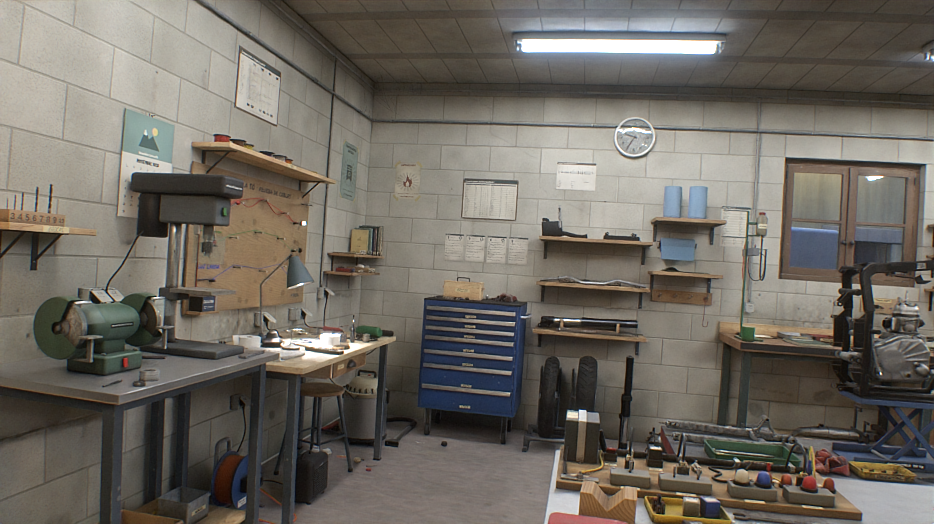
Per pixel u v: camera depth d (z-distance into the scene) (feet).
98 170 7.193
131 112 7.629
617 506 3.127
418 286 15.995
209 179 7.371
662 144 14.887
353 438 13.188
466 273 15.760
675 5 10.309
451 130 15.887
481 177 15.721
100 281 7.343
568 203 15.298
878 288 13.904
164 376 6.129
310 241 13.128
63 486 6.895
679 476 3.635
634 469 3.950
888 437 8.186
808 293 14.203
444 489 11.005
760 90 14.465
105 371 5.910
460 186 15.821
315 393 10.886
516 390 14.082
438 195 15.928
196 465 9.506
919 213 13.932
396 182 16.144
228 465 9.069
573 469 3.886
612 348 15.047
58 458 6.813
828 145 14.157
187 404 8.850
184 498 7.903
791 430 14.226
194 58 8.832
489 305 14.019
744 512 3.411
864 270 7.758
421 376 14.297
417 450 13.201
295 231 12.245
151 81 7.980
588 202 15.206
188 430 8.901
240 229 10.259
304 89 12.362
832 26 10.538
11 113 5.966
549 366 13.685
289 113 11.818
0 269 5.971
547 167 15.408
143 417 8.241
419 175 16.029
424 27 12.142
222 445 10.216
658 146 14.904
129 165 7.669
